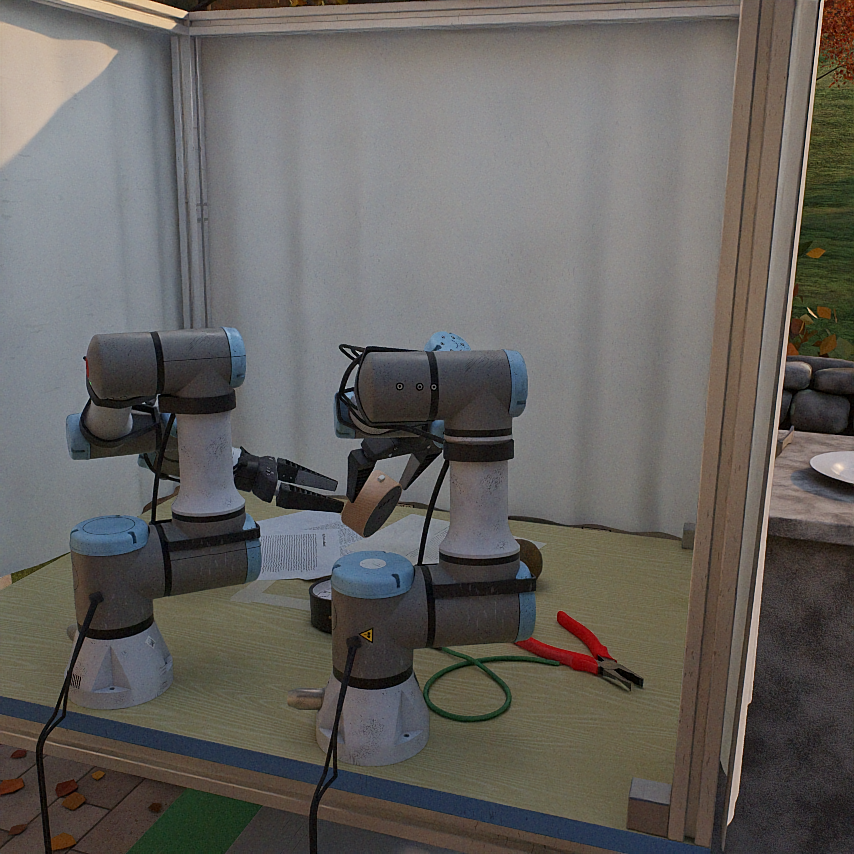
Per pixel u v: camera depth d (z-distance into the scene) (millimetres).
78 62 1537
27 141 1441
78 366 1613
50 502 1556
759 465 939
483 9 1564
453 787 996
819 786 1863
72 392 1589
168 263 1851
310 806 1061
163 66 1767
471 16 1564
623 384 1682
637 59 1552
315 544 1649
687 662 874
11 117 1404
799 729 1850
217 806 1959
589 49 1571
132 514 1768
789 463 2065
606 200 1628
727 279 788
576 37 1572
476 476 1030
